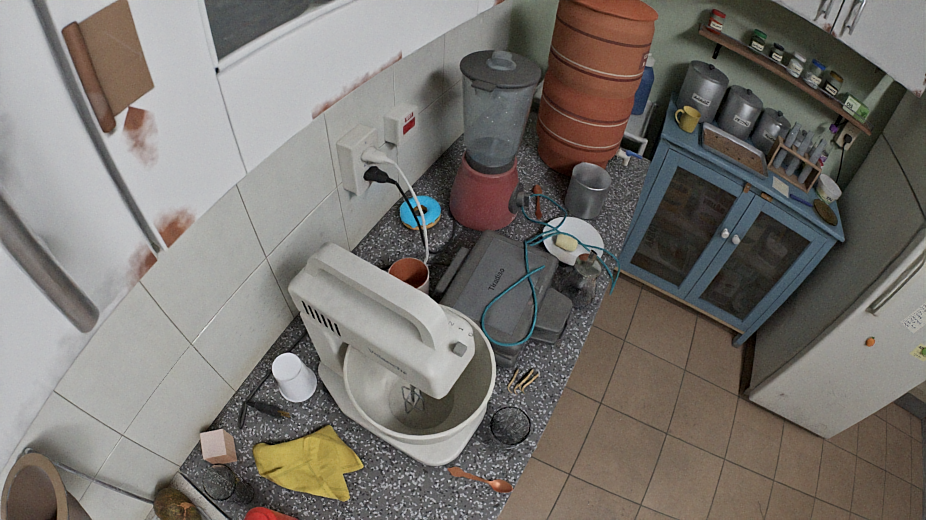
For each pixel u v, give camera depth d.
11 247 0.073
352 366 0.650
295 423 0.744
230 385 0.745
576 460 1.538
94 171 0.125
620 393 1.703
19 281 0.104
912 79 0.651
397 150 0.961
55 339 0.129
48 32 0.085
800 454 1.482
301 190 0.720
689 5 1.218
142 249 0.165
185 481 0.649
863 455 1.423
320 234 0.834
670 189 1.567
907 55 0.620
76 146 0.112
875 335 0.959
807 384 1.299
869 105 0.989
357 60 0.249
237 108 0.184
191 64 0.146
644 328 1.889
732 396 1.683
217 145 0.184
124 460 0.513
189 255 0.539
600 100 0.935
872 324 0.947
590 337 1.856
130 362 0.488
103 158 0.140
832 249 1.250
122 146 0.133
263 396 0.769
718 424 1.606
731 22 1.166
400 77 0.824
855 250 1.066
